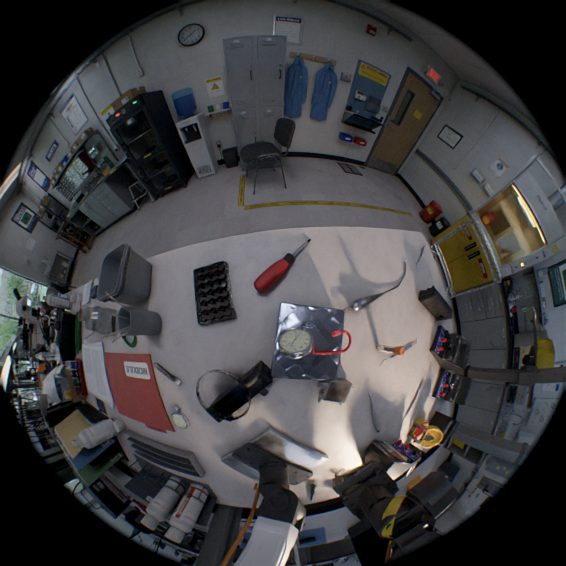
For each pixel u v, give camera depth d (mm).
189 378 211
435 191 1303
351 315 269
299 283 285
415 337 254
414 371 225
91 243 1209
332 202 1457
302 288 282
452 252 1055
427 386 205
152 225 1294
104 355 176
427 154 1064
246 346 243
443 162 853
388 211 1526
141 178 1003
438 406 172
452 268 1092
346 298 280
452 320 1072
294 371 194
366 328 262
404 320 268
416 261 326
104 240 1227
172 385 199
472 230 662
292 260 279
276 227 1293
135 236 1242
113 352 190
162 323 241
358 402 209
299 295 278
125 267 179
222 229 1270
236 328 253
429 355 236
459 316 987
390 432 169
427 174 1302
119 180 856
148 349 217
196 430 167
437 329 256
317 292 281
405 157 1491
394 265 313
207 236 1241
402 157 1516
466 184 646
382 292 278
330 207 1426
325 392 198
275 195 1442
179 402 187
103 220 1068
